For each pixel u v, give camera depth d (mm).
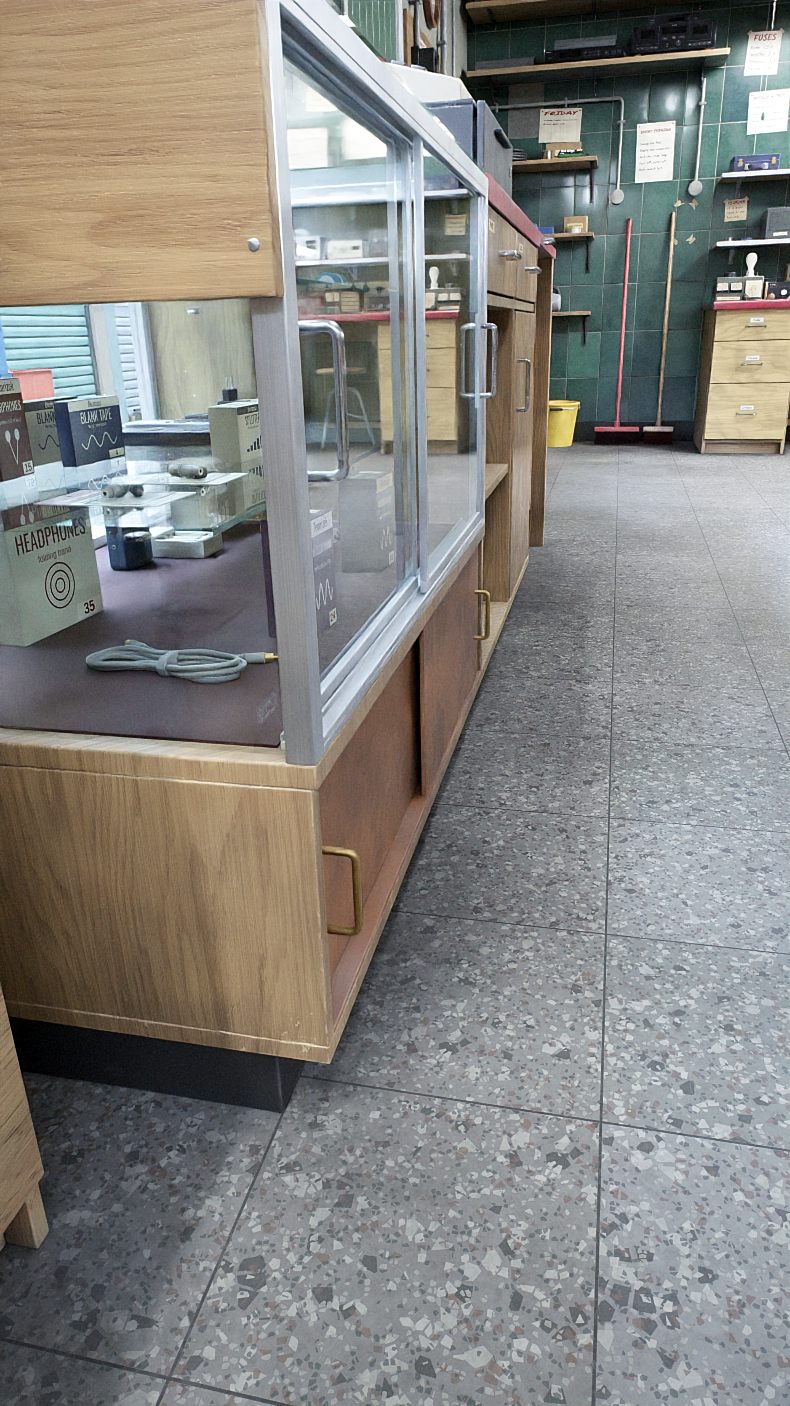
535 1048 968
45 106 575
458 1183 817
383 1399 653
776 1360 671
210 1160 847
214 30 539
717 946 1118
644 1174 821
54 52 562
